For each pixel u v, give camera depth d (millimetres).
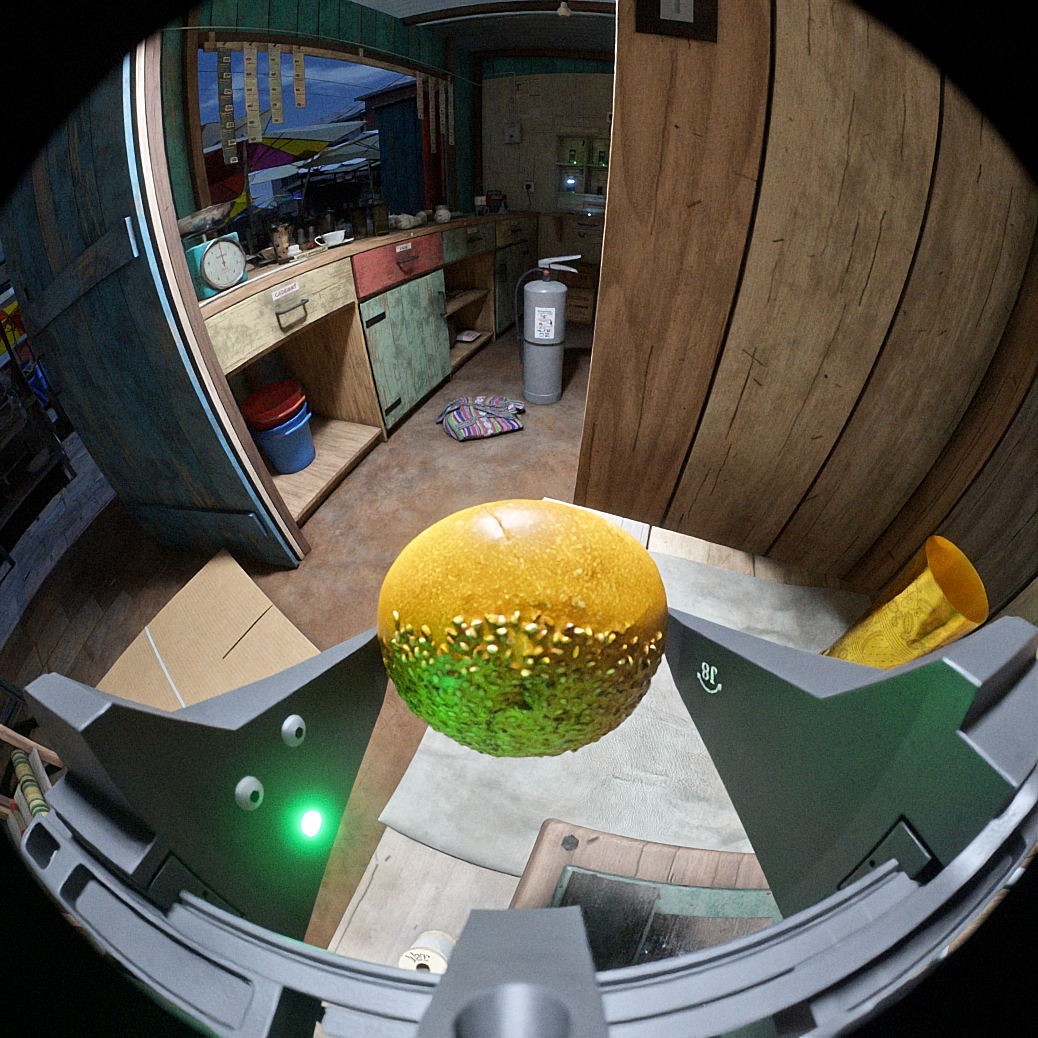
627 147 228
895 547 356
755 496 443
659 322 345
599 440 478
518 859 181
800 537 454
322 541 1289
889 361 256
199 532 1105
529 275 2727
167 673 773
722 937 99
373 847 645
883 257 194
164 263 457
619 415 442
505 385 2069
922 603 149
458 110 1759
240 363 831
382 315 1346
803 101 129
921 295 193
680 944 101
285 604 1100
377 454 1637
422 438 1716
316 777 55
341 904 523
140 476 898
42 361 500
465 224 1627
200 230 615
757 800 50
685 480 469
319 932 453
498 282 2223
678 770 220
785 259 247
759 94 144
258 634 907
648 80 171
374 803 725
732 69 135
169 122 419
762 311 292
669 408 411
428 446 1673
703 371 364
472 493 1468
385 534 1320
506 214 2042
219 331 725
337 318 1271
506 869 176
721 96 160
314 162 3422
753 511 460
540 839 164
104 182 235
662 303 330
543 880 140
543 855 151
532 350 1728
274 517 1056
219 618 927
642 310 343
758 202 222
